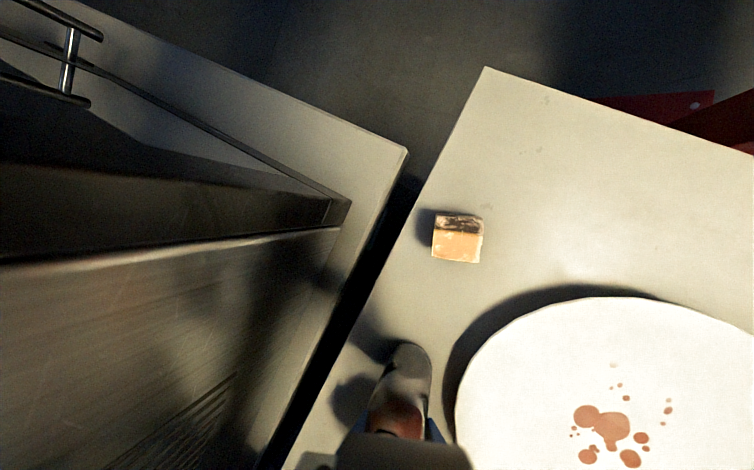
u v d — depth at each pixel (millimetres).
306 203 178
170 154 116
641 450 169
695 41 800
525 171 179
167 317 118
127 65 357
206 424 205
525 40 934
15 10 424
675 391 161
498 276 190
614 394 171
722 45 783
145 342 114
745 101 449
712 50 791
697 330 145
